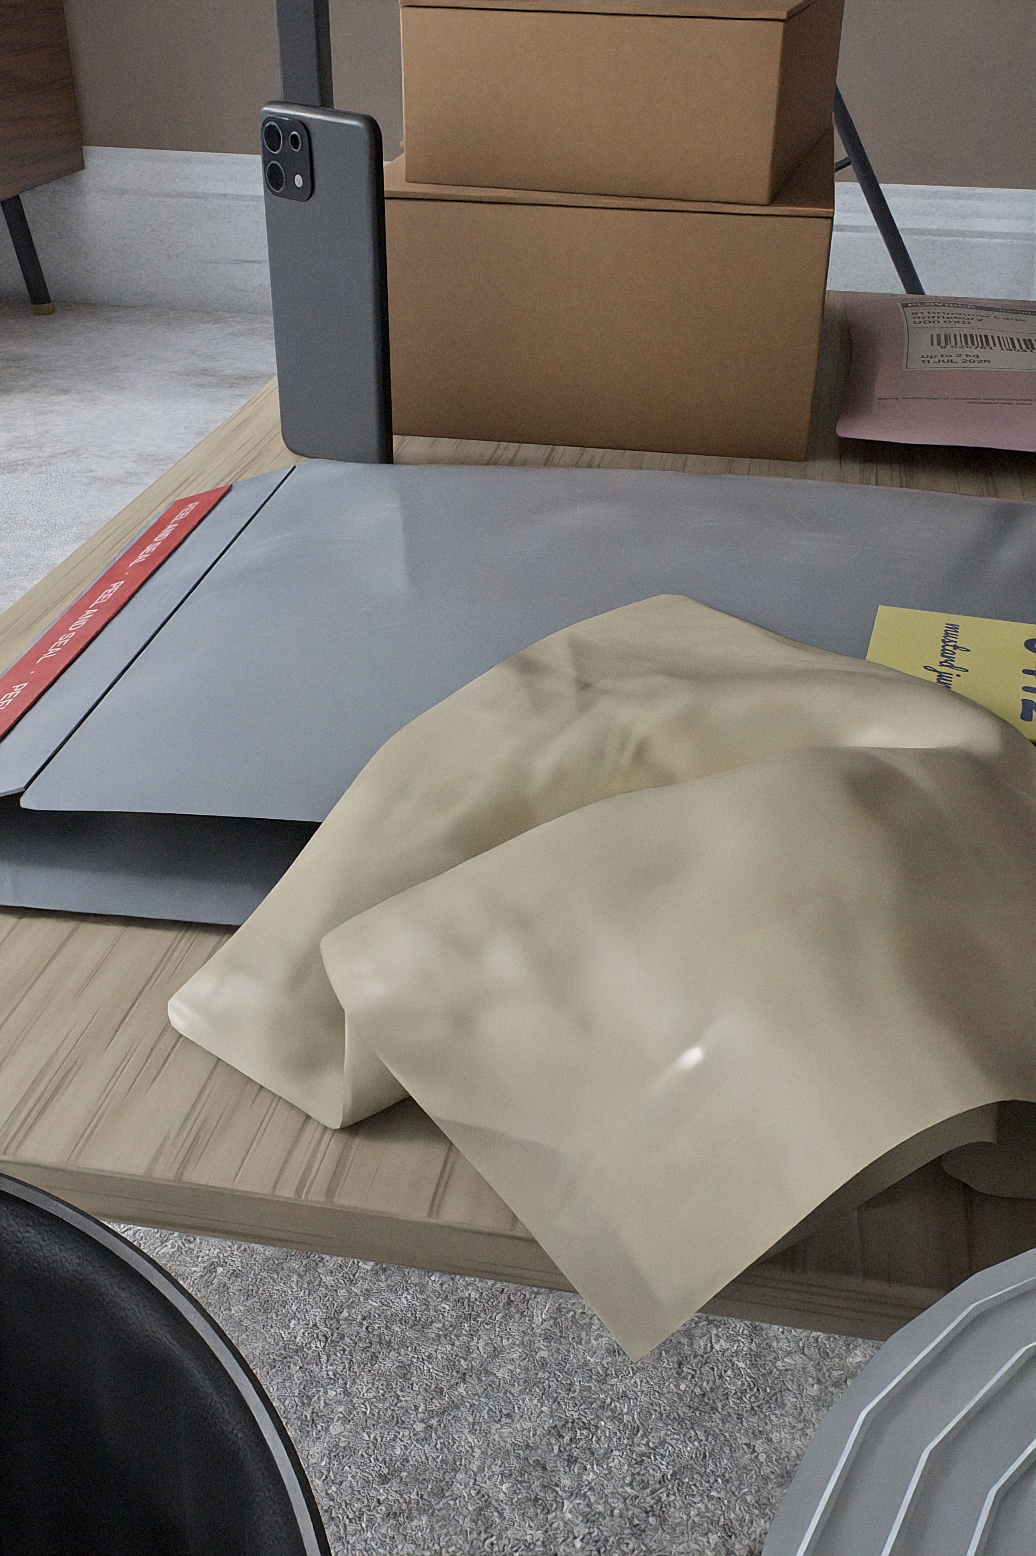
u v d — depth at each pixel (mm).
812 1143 277
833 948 294
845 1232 340
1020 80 1557
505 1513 500
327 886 400
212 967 399
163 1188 353
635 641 458
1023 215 1607
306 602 507
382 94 1673
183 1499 246
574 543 538
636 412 780
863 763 339
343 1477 510
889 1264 333
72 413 1472
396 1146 361
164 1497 252
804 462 779
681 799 335
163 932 431
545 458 779
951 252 1632
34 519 1237
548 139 733
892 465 776
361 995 337
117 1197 357
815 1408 535
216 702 461
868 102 1591
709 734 405
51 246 1806
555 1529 495
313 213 701
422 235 753
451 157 750
